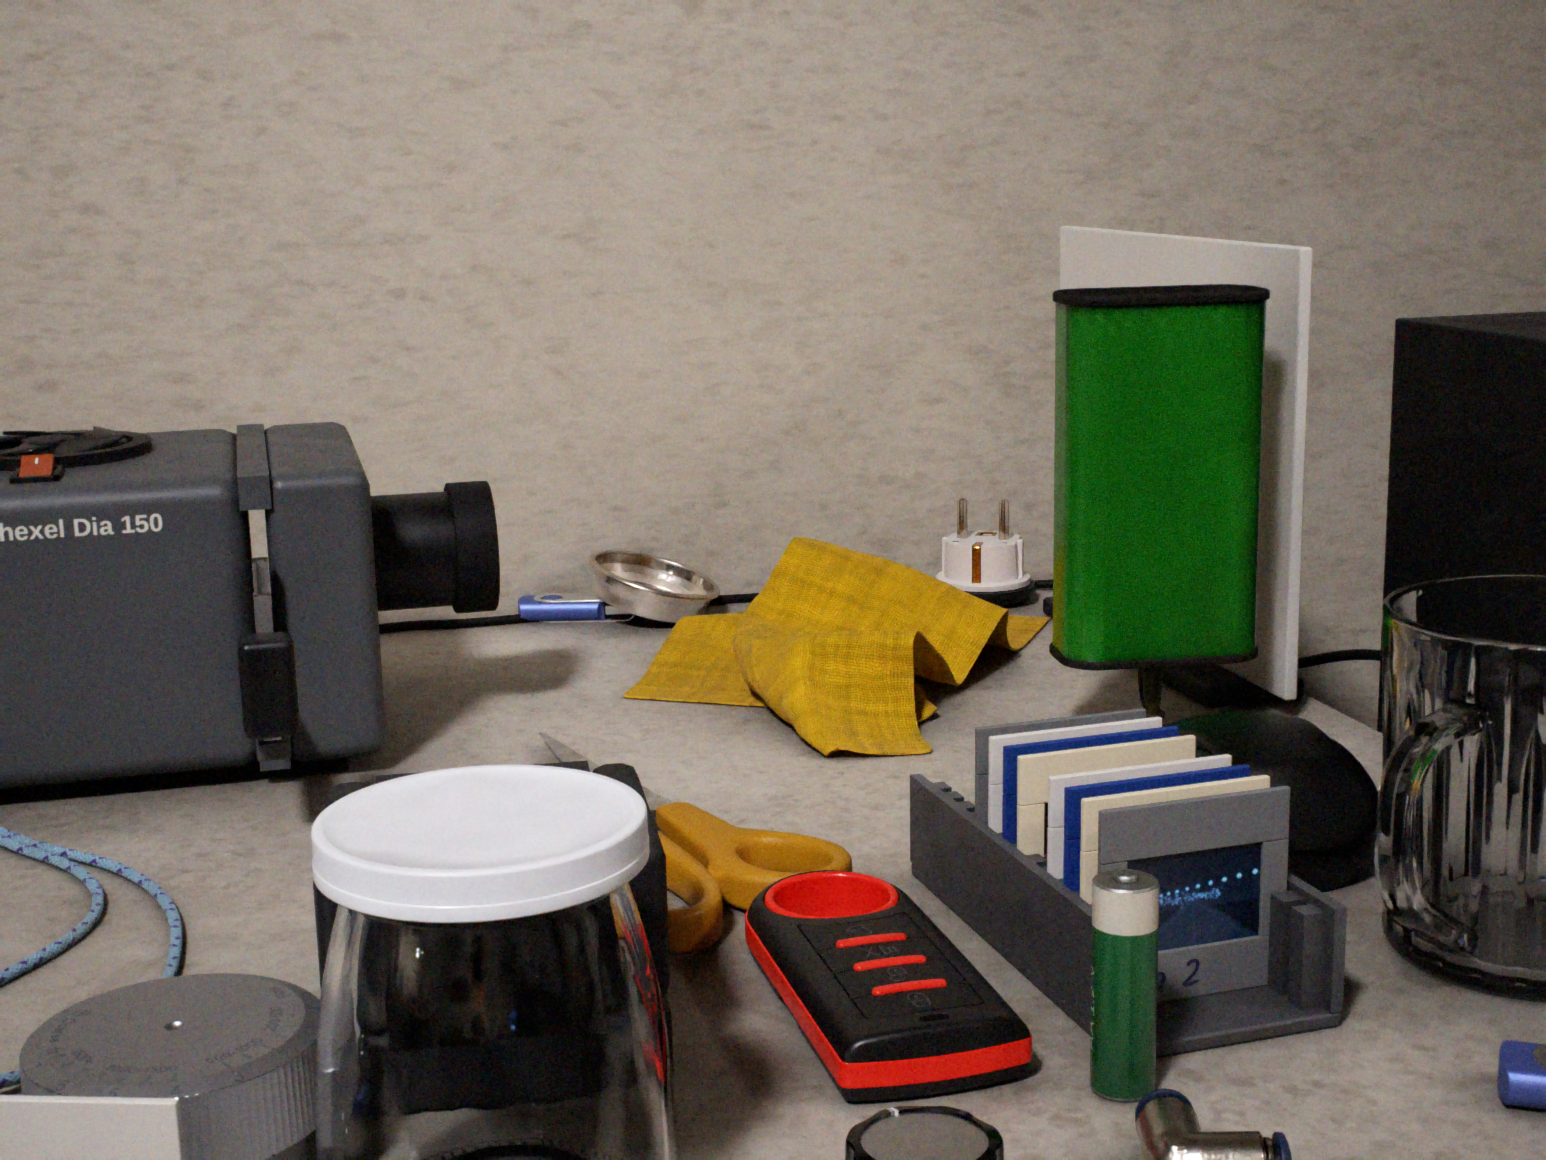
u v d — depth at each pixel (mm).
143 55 821
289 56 836
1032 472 959
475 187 866
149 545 642
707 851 568
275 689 585
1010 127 922
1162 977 478
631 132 878
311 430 749
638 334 897
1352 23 955
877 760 684
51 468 652
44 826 634
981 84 915
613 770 489
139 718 652
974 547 893
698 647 808
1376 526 1013
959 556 897
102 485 640
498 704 762
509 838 362
